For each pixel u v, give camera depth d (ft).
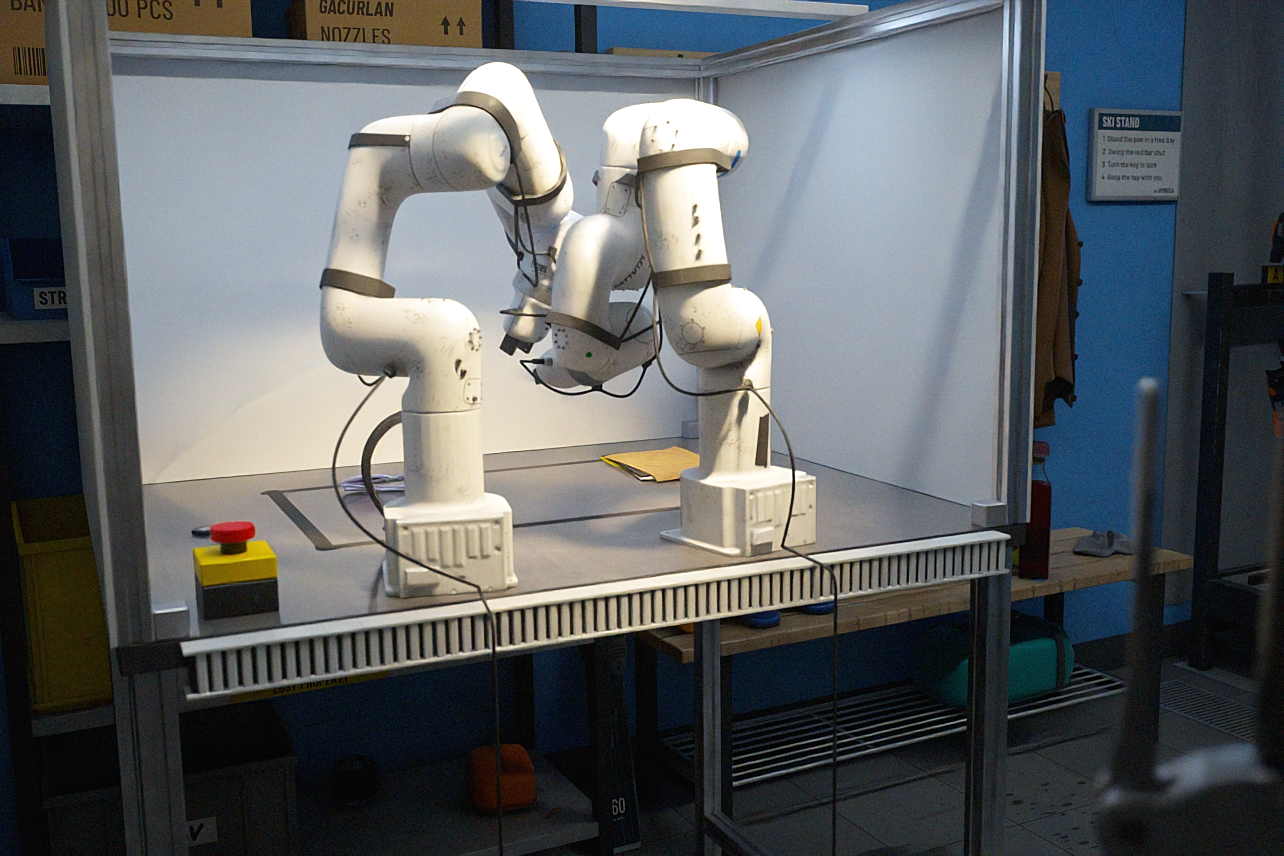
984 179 5.041
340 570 4.427
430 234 6.472
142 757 3.723
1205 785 1.322
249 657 3.684
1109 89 10.928
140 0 6.422
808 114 6.142
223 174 6.021
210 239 6.035
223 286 6.087
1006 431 4.893
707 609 4.318
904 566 4.631
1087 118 10.860
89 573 6.476
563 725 9.358
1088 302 11.138
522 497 5.616
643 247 4.683
